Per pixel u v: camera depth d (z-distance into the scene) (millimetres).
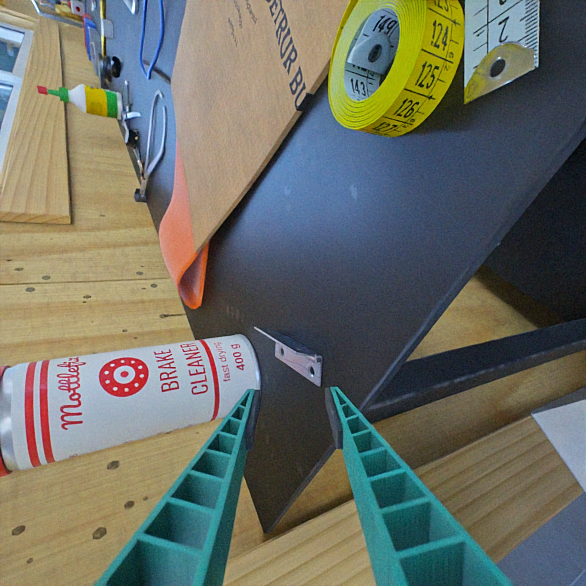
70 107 973
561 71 88
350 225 158
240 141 243
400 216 133
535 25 91
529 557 331
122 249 531
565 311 650
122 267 497
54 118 821
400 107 112
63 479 274
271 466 250
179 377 227
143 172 575
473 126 107
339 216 165
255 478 278
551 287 666
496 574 53
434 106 116
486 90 102
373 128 123
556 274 658
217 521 66
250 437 105
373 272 148
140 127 633
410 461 378
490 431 448
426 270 125
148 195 613
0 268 430
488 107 103
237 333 289
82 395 199
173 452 314
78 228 541
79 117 931
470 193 109
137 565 62
